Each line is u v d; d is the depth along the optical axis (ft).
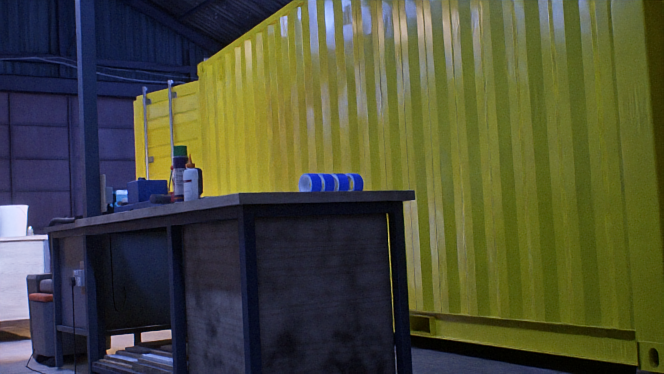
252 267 9.631
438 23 16.281
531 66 13.815
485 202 15.151
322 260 10.366
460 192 15.829
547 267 13.597
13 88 48.331
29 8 49.641
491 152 14.773
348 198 10.355
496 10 14.656
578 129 12.907
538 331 13.957
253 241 9.665
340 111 20.143
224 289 10.388
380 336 10.776
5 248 23.212
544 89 13.677
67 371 16.952
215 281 10.591
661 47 11.745
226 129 27.012
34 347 18.467
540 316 13.705
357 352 10.552
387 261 10.938
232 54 26.371
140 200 13.644
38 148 49.601
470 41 15.405
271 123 23.673
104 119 52.033
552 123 13.526
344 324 10.475
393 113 17.830
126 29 53.115
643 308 11.750
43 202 49.513
